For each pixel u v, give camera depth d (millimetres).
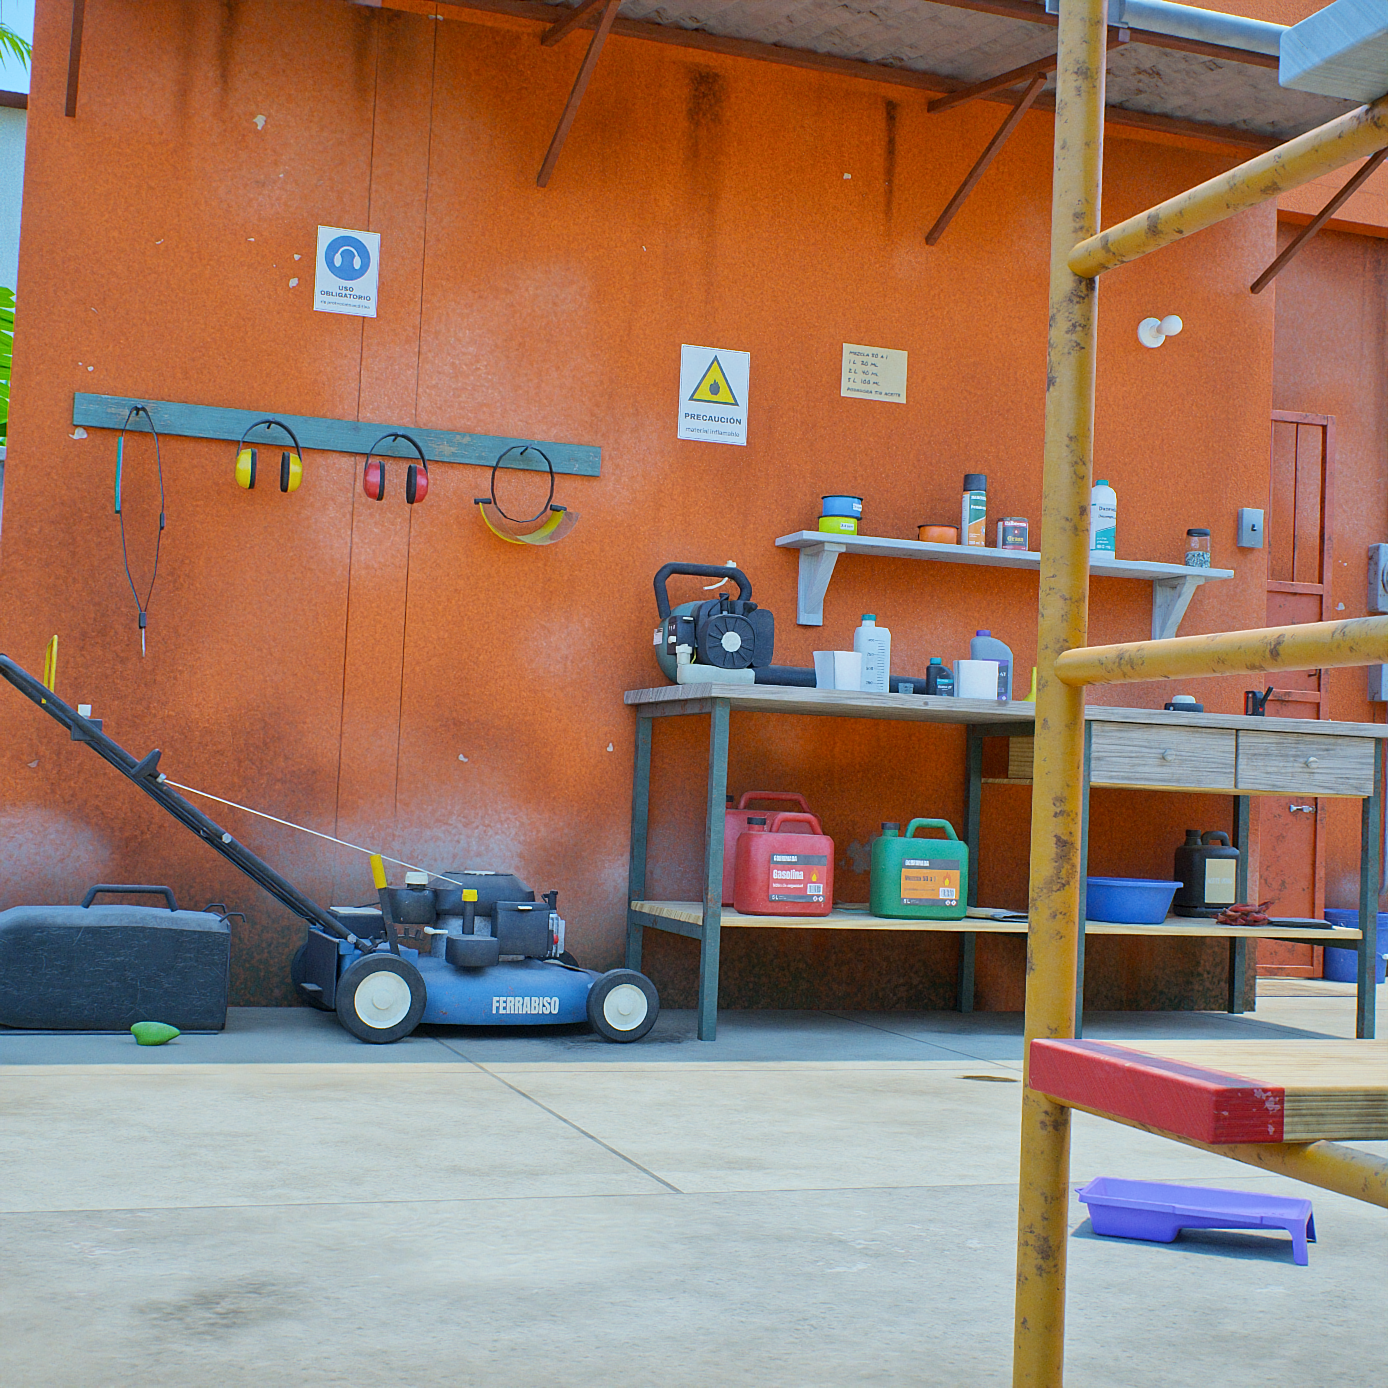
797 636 5458
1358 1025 5289
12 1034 4212
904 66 5512
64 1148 2990
